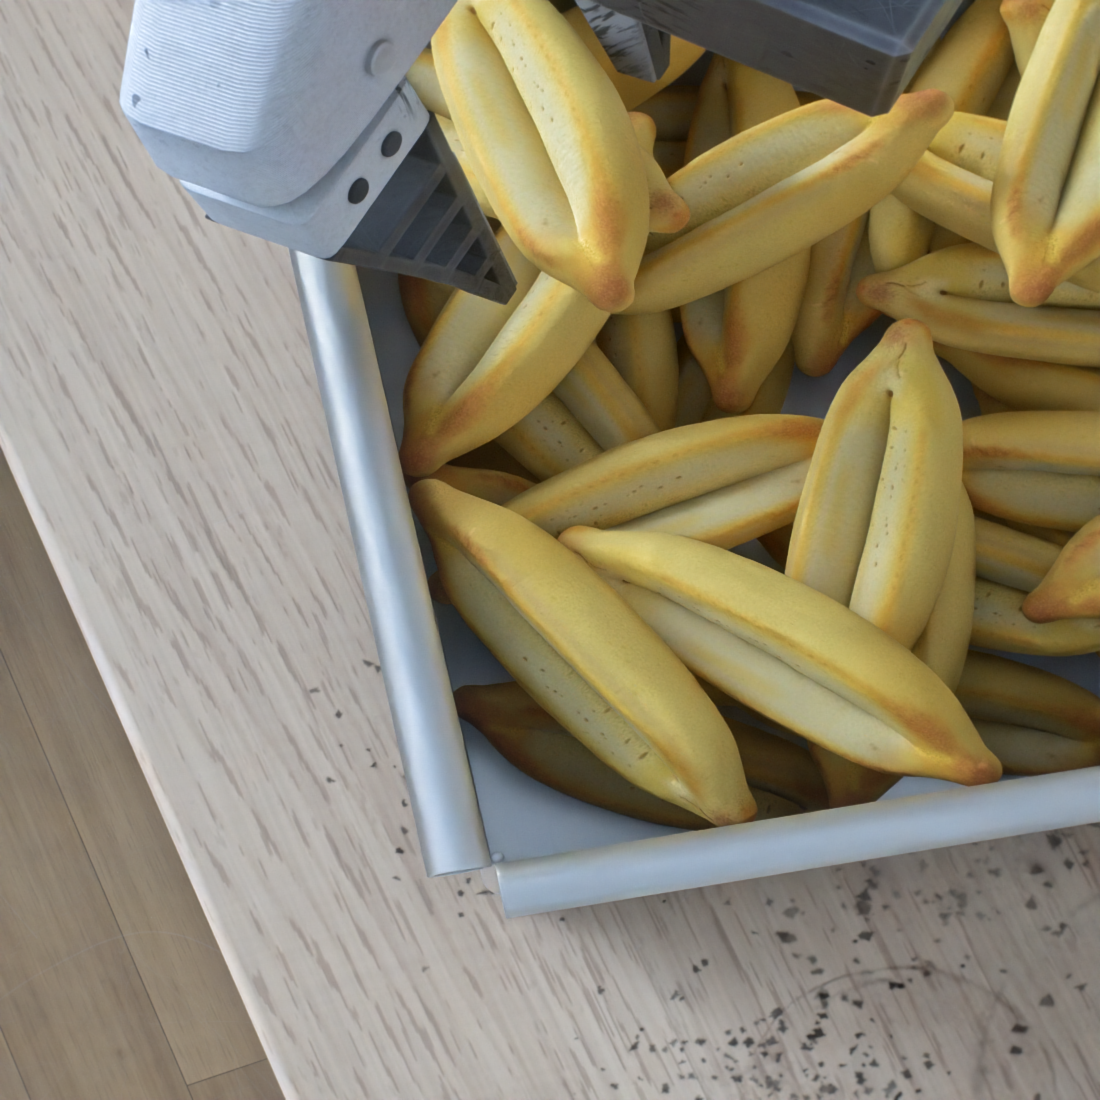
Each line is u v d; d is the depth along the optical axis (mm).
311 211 353
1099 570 458
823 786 495
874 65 297
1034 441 469
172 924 1244
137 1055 1228
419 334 483
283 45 325
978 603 480
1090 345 476
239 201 356
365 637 520
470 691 477
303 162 340
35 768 1261
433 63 463
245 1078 1227
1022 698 492
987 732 501
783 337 484
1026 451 469
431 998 503
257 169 336
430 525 447
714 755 435
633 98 482
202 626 520
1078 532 460
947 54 482
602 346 496
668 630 449
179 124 335
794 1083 501
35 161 543
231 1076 1227
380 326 533
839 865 511
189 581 522
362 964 504
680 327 535
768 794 499
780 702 444
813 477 453
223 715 515
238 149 332
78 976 1237
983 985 506
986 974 506
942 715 434
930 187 464
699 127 496
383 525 429
